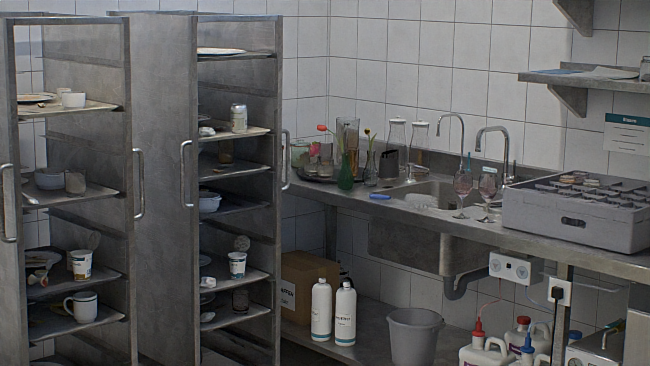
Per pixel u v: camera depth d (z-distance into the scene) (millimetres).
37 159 3771
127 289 3358
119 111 3228
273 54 3708
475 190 4030
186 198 3587
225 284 3784
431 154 4357
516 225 3327
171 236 3693
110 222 3385
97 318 3375
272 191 3821
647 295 2928
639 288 2945
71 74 3453
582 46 3756
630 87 3305
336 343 4127
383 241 3859
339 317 4090
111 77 3258
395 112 4520
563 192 3406
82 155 3470
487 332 4284
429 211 3593
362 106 4673
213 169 3726
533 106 3956
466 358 3575
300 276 4318
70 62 3448
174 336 3767
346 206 3833
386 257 3858
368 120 4656
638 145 3633
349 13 4658
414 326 3801
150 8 4024
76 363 3703
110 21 3125
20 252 3030
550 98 3892
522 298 4120
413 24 4371
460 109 4236
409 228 3746
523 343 3722
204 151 4118
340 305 4077
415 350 3841
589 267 3052
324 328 4147
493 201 3785
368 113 4650
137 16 3672
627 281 3742
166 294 3771
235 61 3888
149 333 3901
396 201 3751
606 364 3080
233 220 4033
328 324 4154
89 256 3296
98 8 3854
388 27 4485
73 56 3422
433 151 4346
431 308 4511
